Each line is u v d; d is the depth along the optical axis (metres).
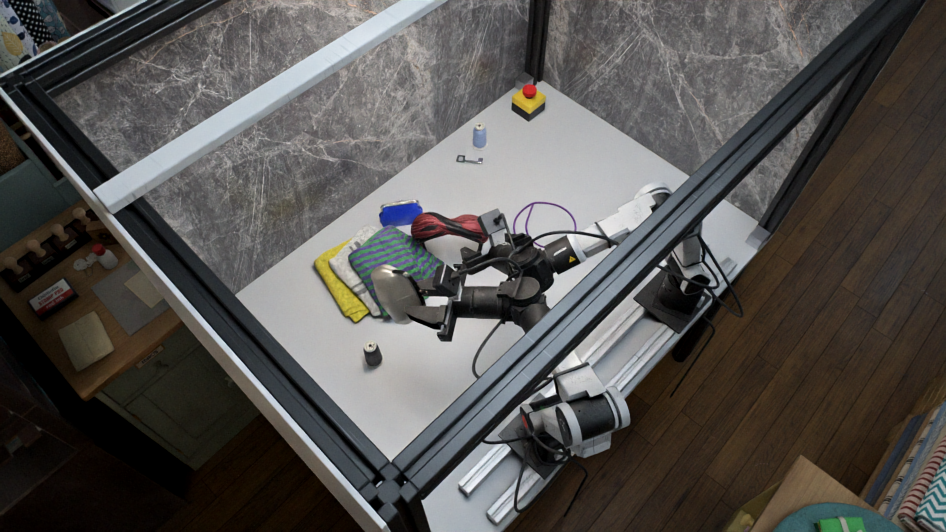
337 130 1.485
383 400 1.435
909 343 2.299
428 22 1.485
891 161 2.736
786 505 1.540
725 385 2.227
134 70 1.042
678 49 1.522
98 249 1.610
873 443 2.116
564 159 1.789
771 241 2.531
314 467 0.993
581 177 1.755
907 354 2.278
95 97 1.022
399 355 1.490
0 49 1.488
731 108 1.516
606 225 1.168
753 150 0.818
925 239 2.529
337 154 1.536
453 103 1.757
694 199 0.790
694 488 2.050
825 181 2.683
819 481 1.568
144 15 0.969
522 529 1.992
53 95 0.932
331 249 1.592
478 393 0.655
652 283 1.540
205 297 0.726
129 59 1.025
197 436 1.994
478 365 1.476
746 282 2.437
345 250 1.559
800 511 1.498
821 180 2.686
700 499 2.032
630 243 0.747
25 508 1.489
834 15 1.214
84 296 1.627
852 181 2.682
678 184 1.739
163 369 1.625
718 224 1.670
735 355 2.284
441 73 1.637
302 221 1.595
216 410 1.989
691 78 1.547
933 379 2.186
